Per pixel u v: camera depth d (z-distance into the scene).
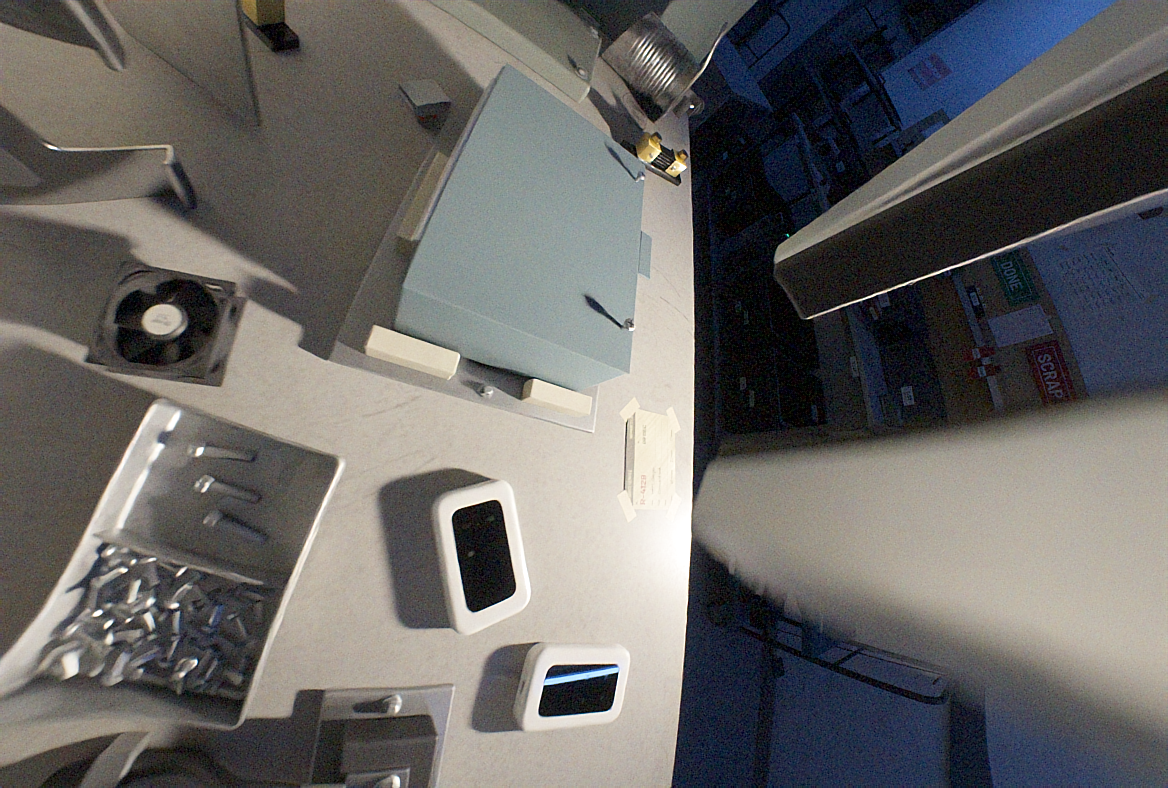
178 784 0.115
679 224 0.500
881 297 1.453
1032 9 1.225
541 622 0.245
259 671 0.137
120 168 0.142
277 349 0.196
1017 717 0.802
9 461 0.112
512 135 0.232
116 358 0.133
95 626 0.115
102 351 0.144
